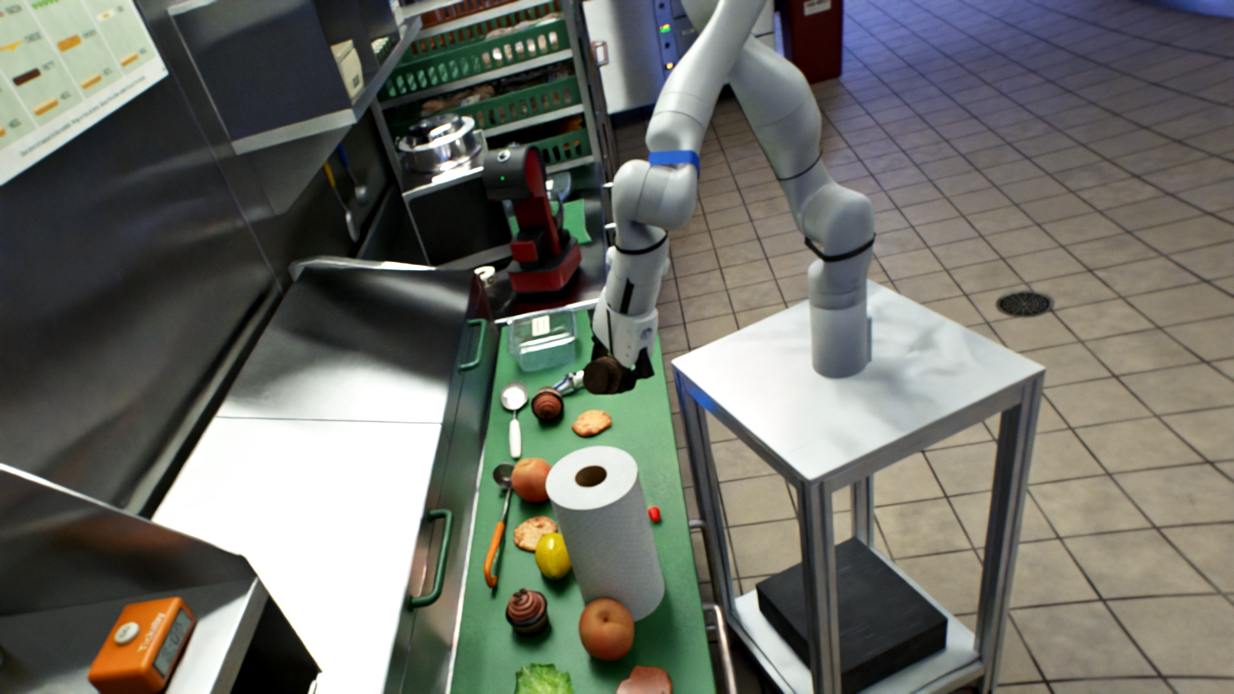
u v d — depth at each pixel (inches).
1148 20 175.82
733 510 98.64
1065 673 72.75
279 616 27.44
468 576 51.13
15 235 43.33
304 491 48.23
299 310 65.57
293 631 27.91
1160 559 79.17
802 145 46.20
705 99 38.84
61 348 45.15
